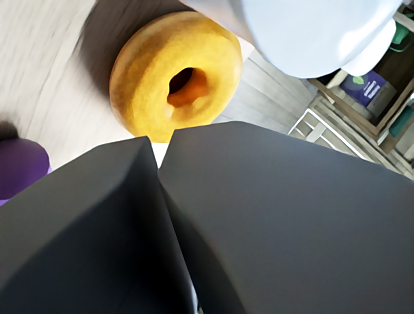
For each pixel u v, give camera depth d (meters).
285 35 0.057
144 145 0.054
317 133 2.740
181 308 0.059
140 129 0.176
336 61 0.082
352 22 0.062
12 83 0.131
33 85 0.141
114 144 0.055
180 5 0.165
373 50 0.131
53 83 0.150
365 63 0.138
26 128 0.157
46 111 0.159
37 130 0.164
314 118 2.789
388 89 2.062
